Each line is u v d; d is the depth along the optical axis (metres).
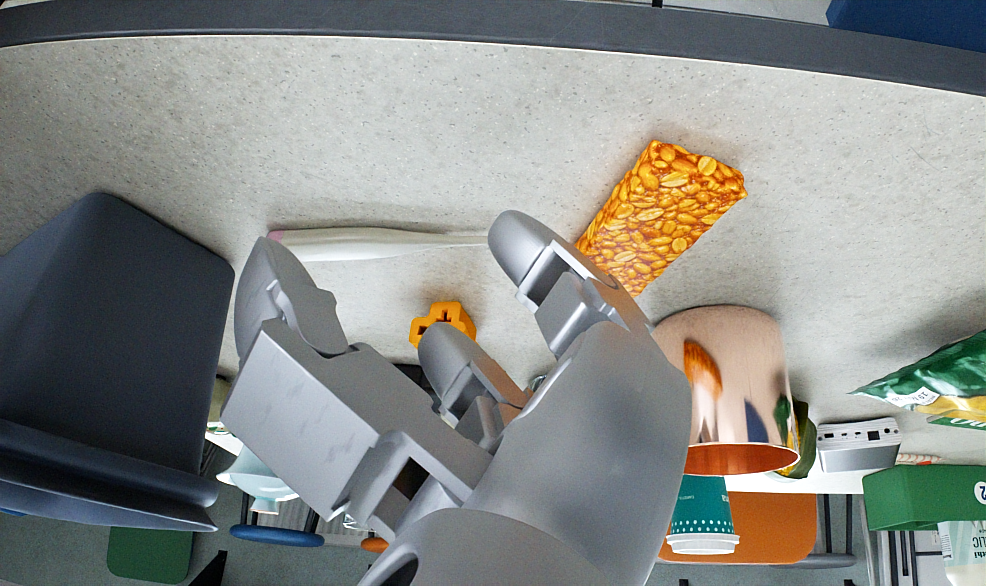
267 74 0.198
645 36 0.190
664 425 0.127
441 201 0.262
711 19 0.197
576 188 0.251
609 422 0.119
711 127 0.216
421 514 0.118
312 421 0.115
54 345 0.217
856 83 0.194
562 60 0.192
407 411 0.123
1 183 0.252
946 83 0.192
